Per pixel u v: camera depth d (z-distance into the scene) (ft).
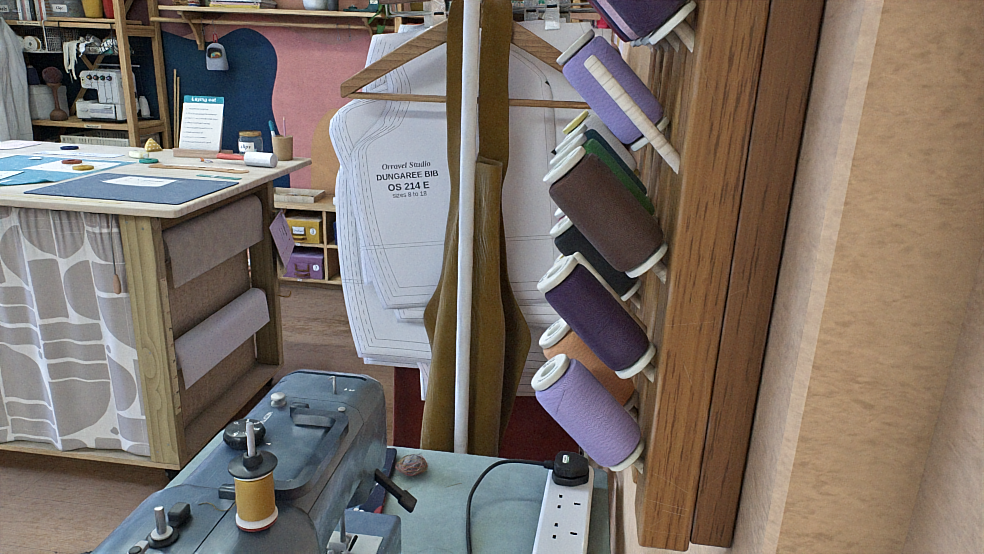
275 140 8.077
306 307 11.824
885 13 0.697
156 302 6.254
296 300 12.125
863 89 0.723
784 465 0.869
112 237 6.142
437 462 3.339
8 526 6.335
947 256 0.760
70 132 13.580
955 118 0.718
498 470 3.295
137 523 1.446
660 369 0.988
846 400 0.825
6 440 7.008
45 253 6.306
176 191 6.287
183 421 7.367
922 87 0.713
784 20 0.834
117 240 6.157
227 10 11.741
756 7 0.830
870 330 0.796
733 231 0.914
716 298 0.943
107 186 6.379
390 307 4.028
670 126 1.077
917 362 0.800
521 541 2.826
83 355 6.583
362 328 4.224
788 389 0.858
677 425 1.008
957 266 0.762
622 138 1.087
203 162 7.850
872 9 0.704
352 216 4.000
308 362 9.803
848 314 0.794
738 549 1.034
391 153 3.750
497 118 3.409
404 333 4.208
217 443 3.423
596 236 0.960
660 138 0.936
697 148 0.888
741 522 1.029
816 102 0.836
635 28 0.891
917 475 0.842
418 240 3.879
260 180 7.122
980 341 0.742
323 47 12.429
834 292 0.788
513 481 3.216
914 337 0.792
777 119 0.869
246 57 12.669
